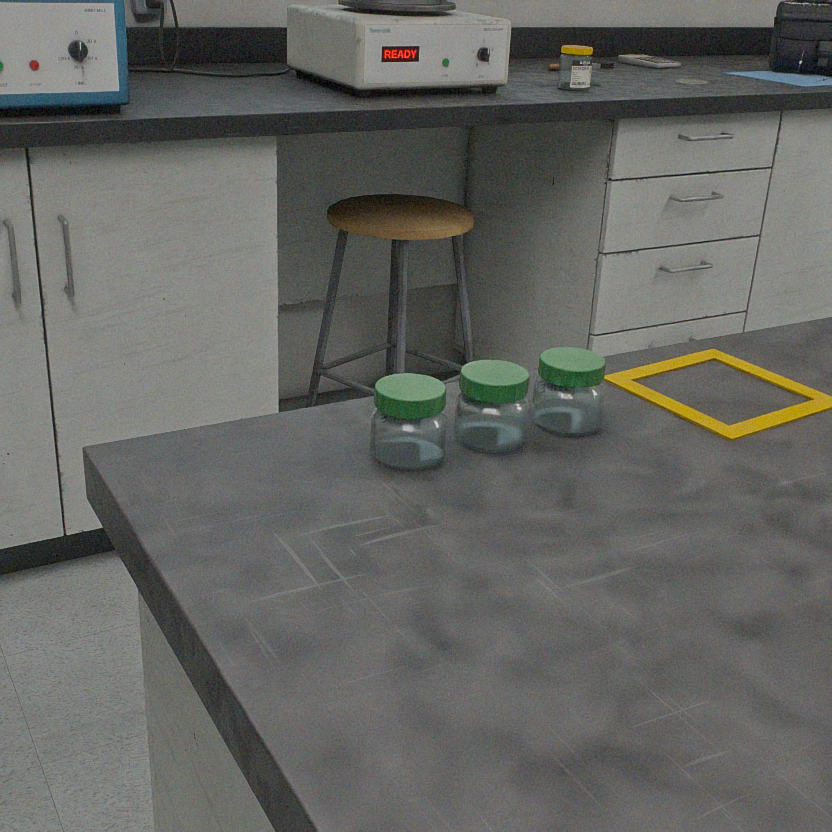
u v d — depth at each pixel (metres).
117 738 1.774
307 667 0.520
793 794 0.457
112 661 1.955
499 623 0.560
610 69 2.849
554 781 0.458
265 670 0.517
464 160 2.962
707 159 2.578
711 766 0.470
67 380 2.021
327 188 2.796
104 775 1.697
